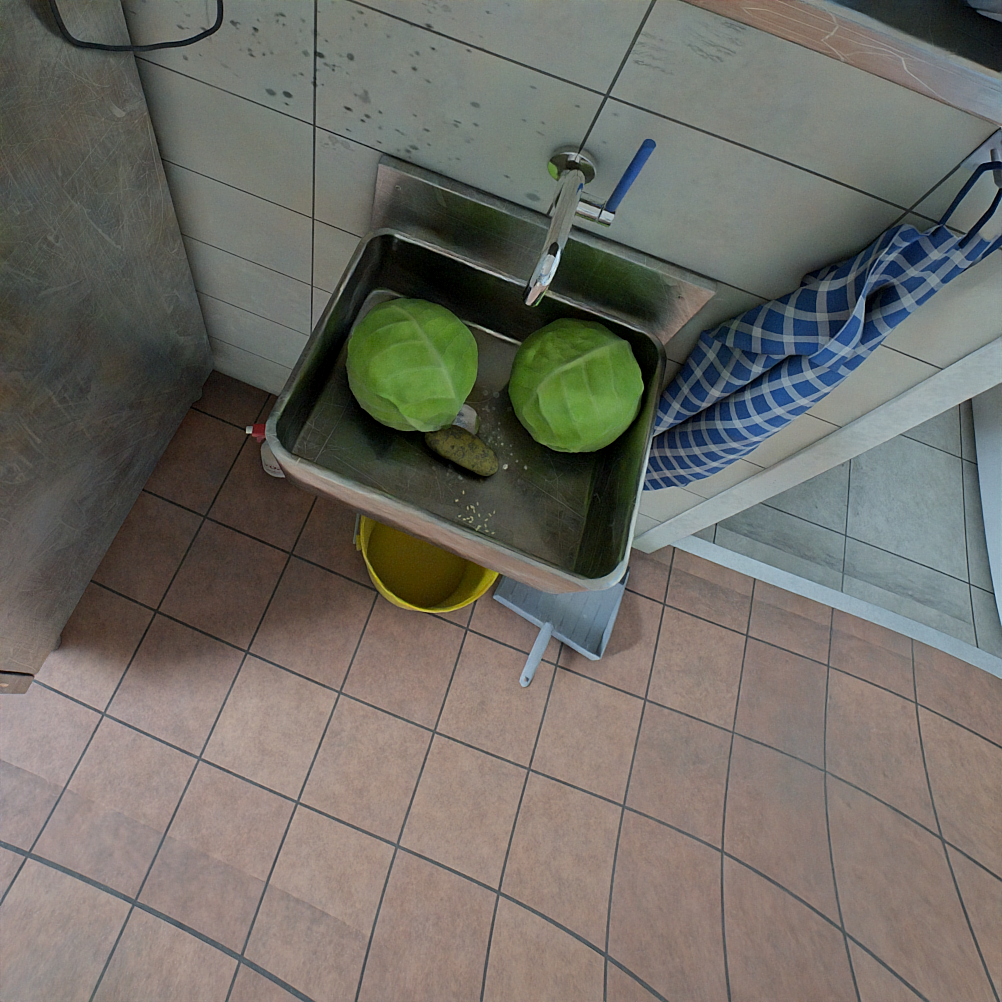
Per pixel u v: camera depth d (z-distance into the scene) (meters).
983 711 1.563
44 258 0.833
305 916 1.224
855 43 0.311
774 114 0.638
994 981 1.369
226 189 1.062
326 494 0.855
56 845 1.230
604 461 0.943
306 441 0.919
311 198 1.002
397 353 0.835
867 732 1.501
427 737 1.392
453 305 1.026
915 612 1.650
